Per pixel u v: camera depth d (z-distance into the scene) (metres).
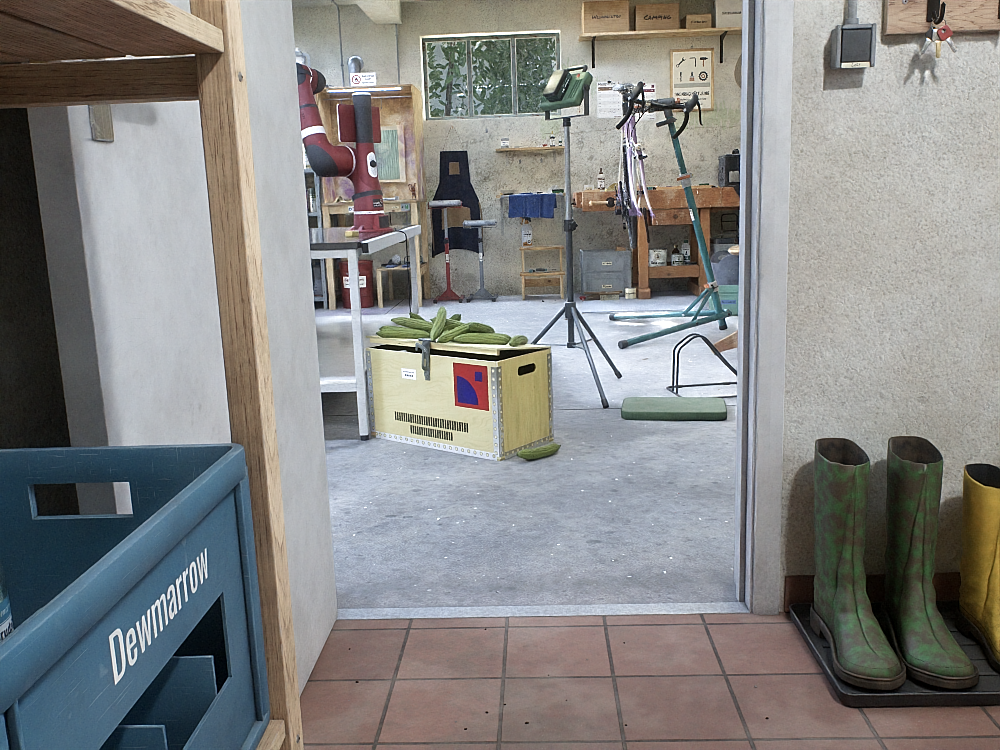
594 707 1.565
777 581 1.865
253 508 0.818
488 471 2.926
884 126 1.698
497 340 3.143
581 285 7.853
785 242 1.732
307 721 1.554
